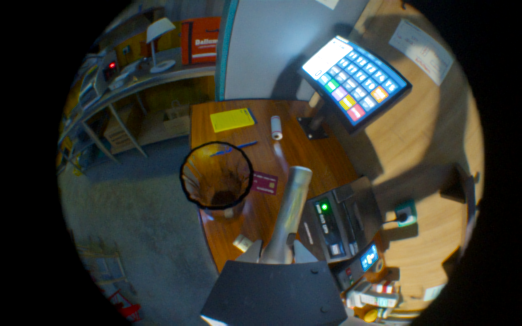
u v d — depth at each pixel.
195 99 1.235
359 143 0.414
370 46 0.229
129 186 0.824
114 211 0.620
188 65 0.566
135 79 0.389
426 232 0.156
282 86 0.476
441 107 0.099
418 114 0.184
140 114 0.893
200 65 0.585
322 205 0.220
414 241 0.193
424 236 0.159
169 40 0.517
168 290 0.509
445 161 0.118
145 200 0.850
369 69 0.209
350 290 0.214
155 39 0.327
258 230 0.273
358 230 0.192
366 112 0.237
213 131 0.364
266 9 0.179
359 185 0.250
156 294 0.412
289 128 0.453
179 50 0.649
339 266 0.242
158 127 0.977
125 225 0.633
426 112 0.155
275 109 0.485
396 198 0.291
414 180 0.228
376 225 0.215
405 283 0.144
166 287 0.519
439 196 0.135
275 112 0.476
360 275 0.215
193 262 0.763
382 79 0.191
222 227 0.255
